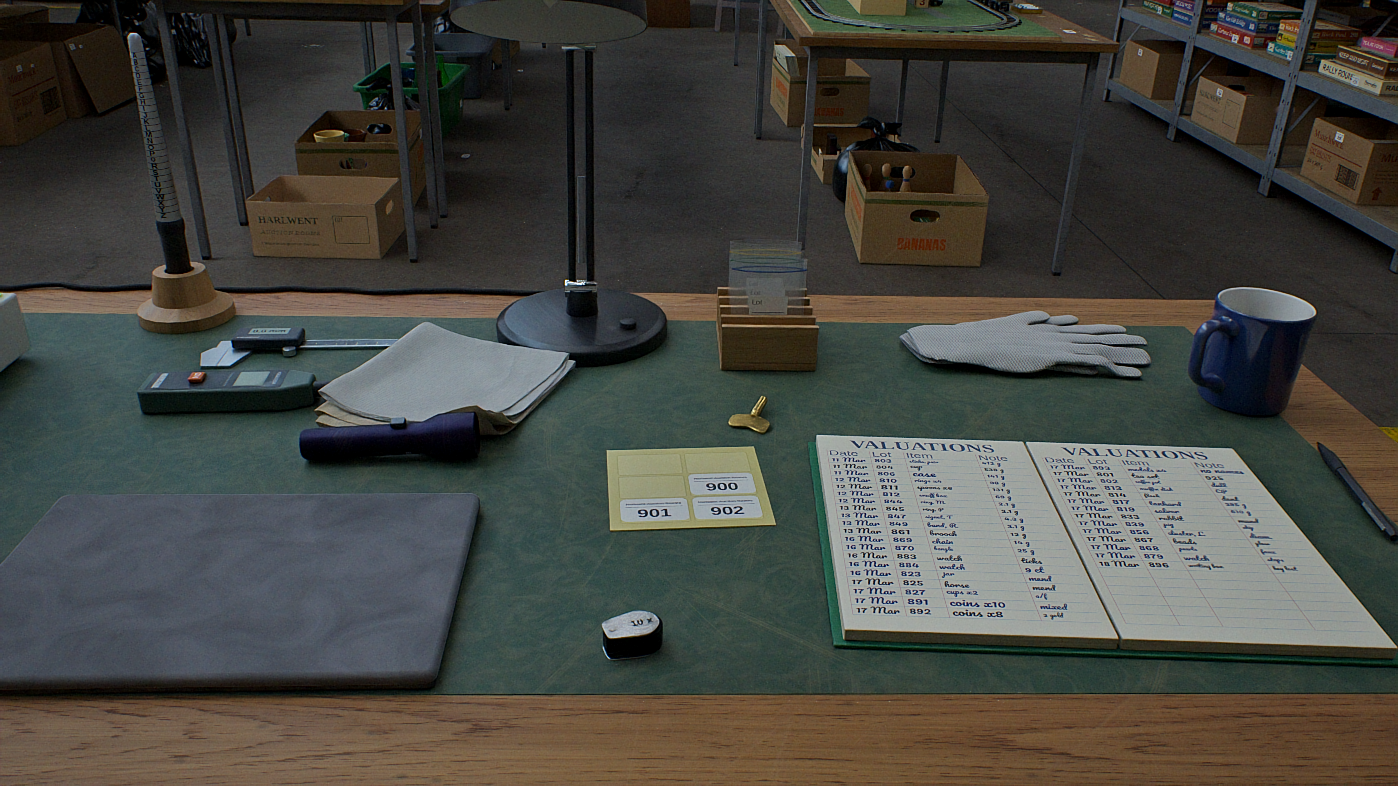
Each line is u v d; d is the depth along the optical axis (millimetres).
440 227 3785
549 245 3647
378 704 629
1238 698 652
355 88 4690
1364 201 3886
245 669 634
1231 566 752
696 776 587
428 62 3643
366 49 5282
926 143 5047
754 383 1015
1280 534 789
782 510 823
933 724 626
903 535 775
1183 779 594
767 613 712
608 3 716
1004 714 635
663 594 727
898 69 6719
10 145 4593
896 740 614
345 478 847
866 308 1189
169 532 755
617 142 4914
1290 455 919
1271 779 596
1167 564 752
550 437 914
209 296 1105
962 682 658
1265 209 4237
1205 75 5439
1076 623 692
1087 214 4118
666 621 702
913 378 1034
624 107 5563
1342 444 940
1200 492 838
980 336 1079
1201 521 802
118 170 4309
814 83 3220
